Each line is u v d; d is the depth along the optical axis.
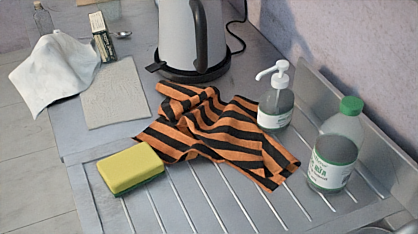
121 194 0.713
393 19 0.651
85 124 0.838
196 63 0.871
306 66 0.821
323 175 0.671
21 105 2.139
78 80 0.906
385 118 0.741
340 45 0.793
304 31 0.891
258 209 0.692
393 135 0.735
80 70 0.954
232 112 0.805
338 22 0.777
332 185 0.682
